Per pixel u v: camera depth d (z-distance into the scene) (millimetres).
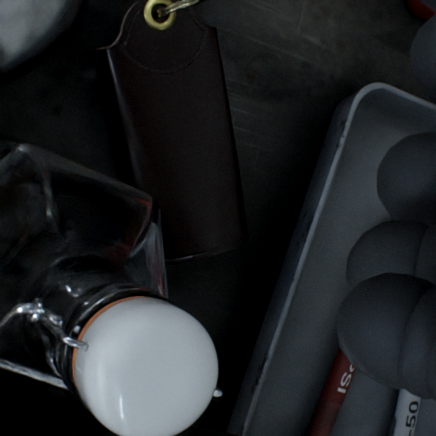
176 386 199
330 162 463
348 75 490
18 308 223
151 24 421
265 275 487
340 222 496
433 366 102
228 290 481
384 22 494
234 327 485
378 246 126
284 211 487
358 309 107
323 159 474
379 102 484
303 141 486
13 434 310
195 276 473
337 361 496
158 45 424
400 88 503
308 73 482
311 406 504
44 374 248
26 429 319
